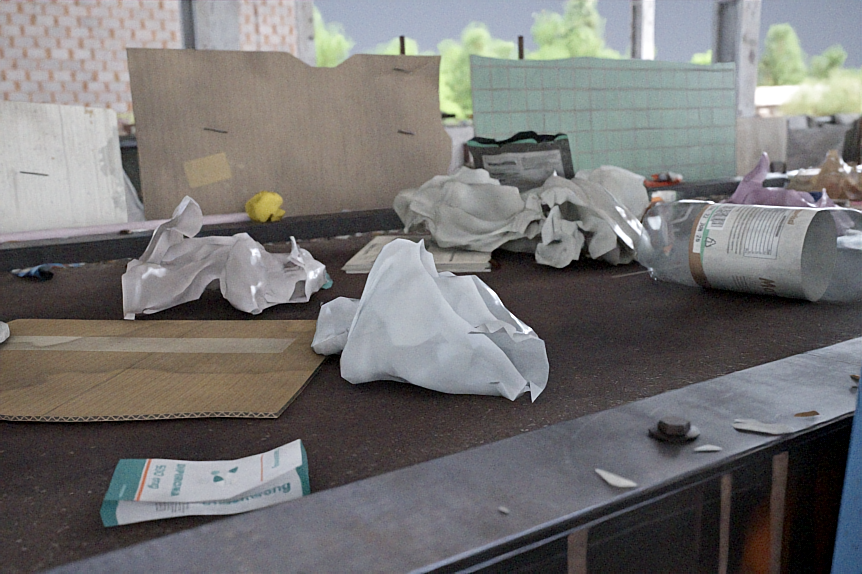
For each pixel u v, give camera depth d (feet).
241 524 1.161
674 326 2.660
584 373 2.193
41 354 2.448
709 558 1.344
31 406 1.974
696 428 1.457
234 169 5.057
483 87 6.049
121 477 1.480
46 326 2.798
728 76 7.512
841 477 1.534
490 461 1.353
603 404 1.950
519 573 1.112
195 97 4.894
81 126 4.574
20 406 1.977
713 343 2.449
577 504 1.193
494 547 1.084
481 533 1.117
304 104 5.269
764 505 1.409
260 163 5.146
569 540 1.154
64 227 4.571
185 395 2.041
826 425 1.479
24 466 1.678
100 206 4.664
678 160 7.239
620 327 2.666
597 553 1.192
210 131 4.957
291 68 5.201
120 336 2.638
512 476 1.294
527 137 4.342
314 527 1.146
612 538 1.205
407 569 1.031
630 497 1.217
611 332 2.607
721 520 1.345
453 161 11.595
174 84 4.822
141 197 24.034
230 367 2.281
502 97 6.151
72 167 4.566
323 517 1.175
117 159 4.693
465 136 11.640
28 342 2.586
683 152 7.265
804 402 1.590
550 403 1.967
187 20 22.962
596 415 1.550
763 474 1.393
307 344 2.484
